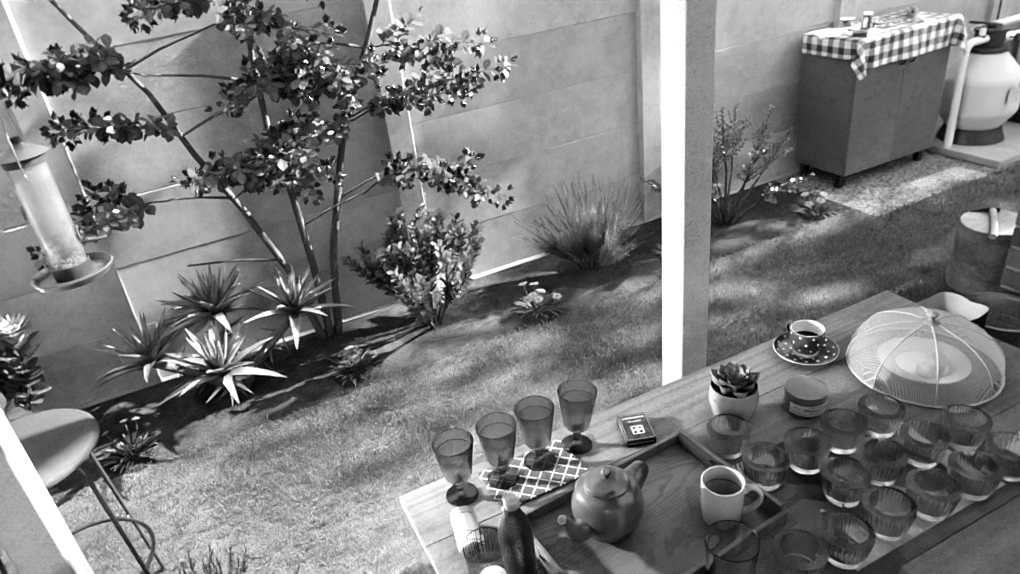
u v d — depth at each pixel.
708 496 1.325
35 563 1.506
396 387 3.218
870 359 1.757
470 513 1.423
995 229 3.061
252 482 2.782
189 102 3.097
